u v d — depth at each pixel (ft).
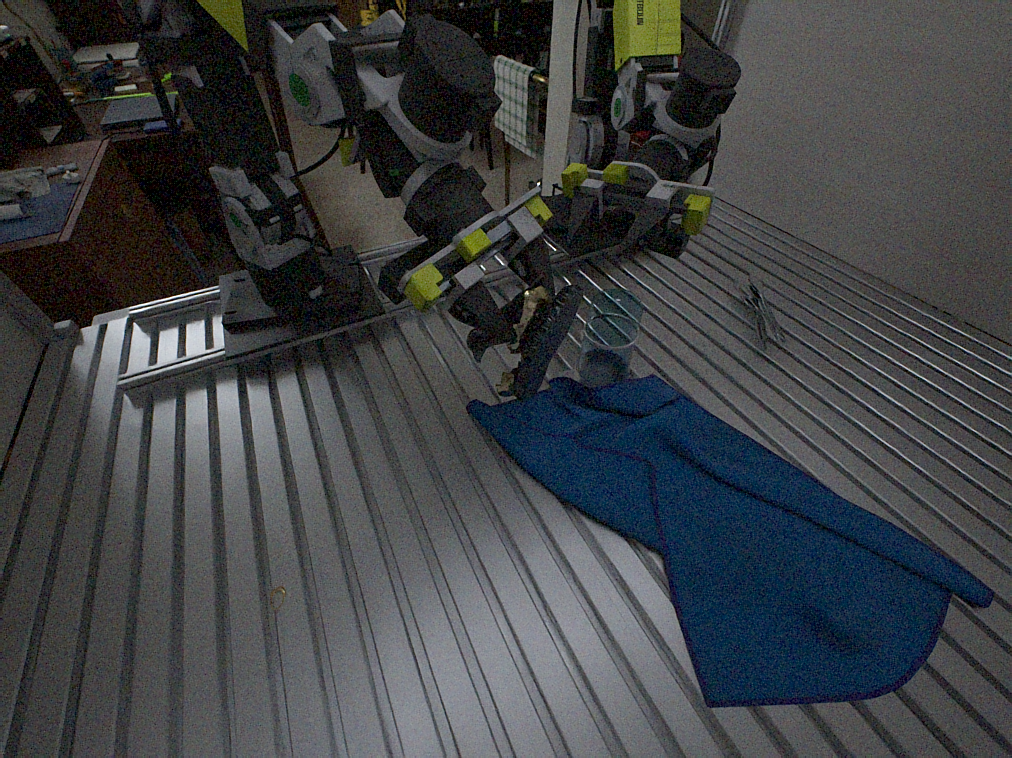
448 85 0.875
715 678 1.030
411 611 1.147
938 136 1.817
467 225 1.092
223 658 1.095
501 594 1.169
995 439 1.499
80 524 1.323
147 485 1.417
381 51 0.997
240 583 1.197
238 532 1.299
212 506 1.362
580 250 2.243
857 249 2.227
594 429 1.535
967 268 1.875
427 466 1.454
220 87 1.337
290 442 1.526
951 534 1.269
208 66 1.290
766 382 1.719
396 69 1.123
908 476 1.403
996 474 1.425
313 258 1.891
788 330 1.916
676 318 1.981
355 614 1.144
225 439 1.538
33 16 6.655
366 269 2.371
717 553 1.204
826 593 1.157
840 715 0.982
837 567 1.204
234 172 1.465
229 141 1.416
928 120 1.828
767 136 2.438
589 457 1.458
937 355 1.792
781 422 1.590
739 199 2.719
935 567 1.172
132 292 3.576
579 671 1.071
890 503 1.339
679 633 1.100
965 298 1.915
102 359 1.836
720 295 2.100
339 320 1.864
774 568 1.204
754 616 1.121
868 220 2.141
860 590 1.141
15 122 4.137
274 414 1.622
